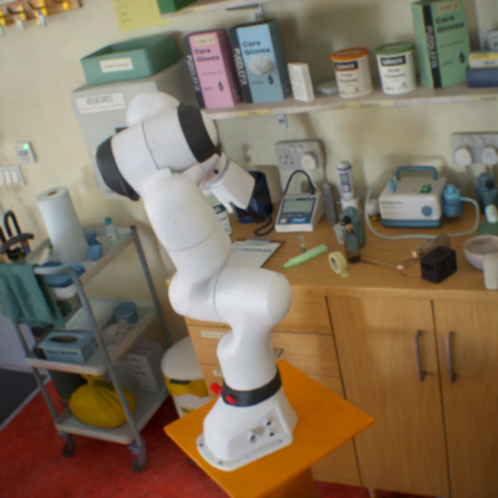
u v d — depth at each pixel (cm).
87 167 264.9
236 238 219.1
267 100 201.1
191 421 165.5
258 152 231.5
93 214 275.4
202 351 215.7
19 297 232.0
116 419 264.8
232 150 235.2
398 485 210.0
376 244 196.4
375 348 188.2
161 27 223.2
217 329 208.6
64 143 263.9
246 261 203.7
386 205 199.7
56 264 250.6
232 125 230.5
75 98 217.7
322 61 207.0
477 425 186.6
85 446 285.1
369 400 198.0
